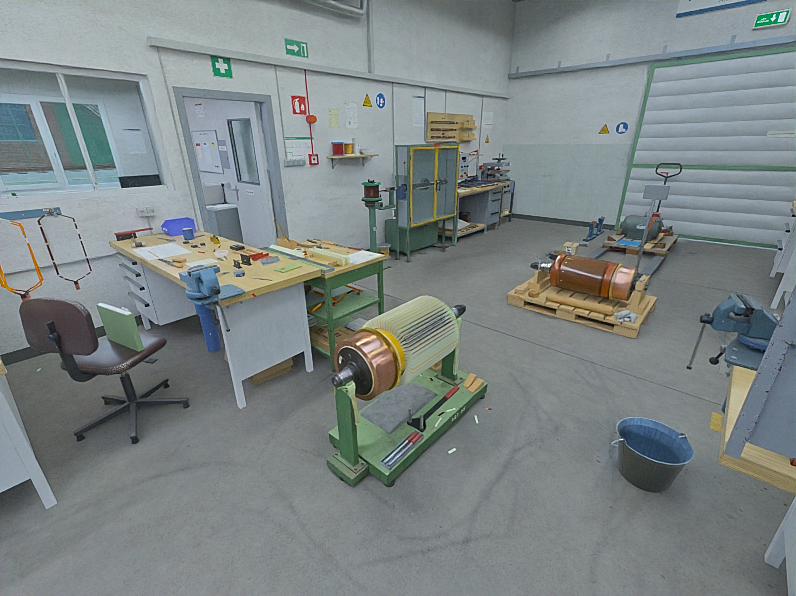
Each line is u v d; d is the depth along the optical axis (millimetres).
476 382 2542
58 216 3066
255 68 3907
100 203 3240
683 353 3119
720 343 3264
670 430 1994
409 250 5439
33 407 2580
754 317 1461
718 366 2943
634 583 1533
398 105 5527
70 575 1590
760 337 1475
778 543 1560
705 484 1959
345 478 1936
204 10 3461
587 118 6931
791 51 5157
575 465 2069
